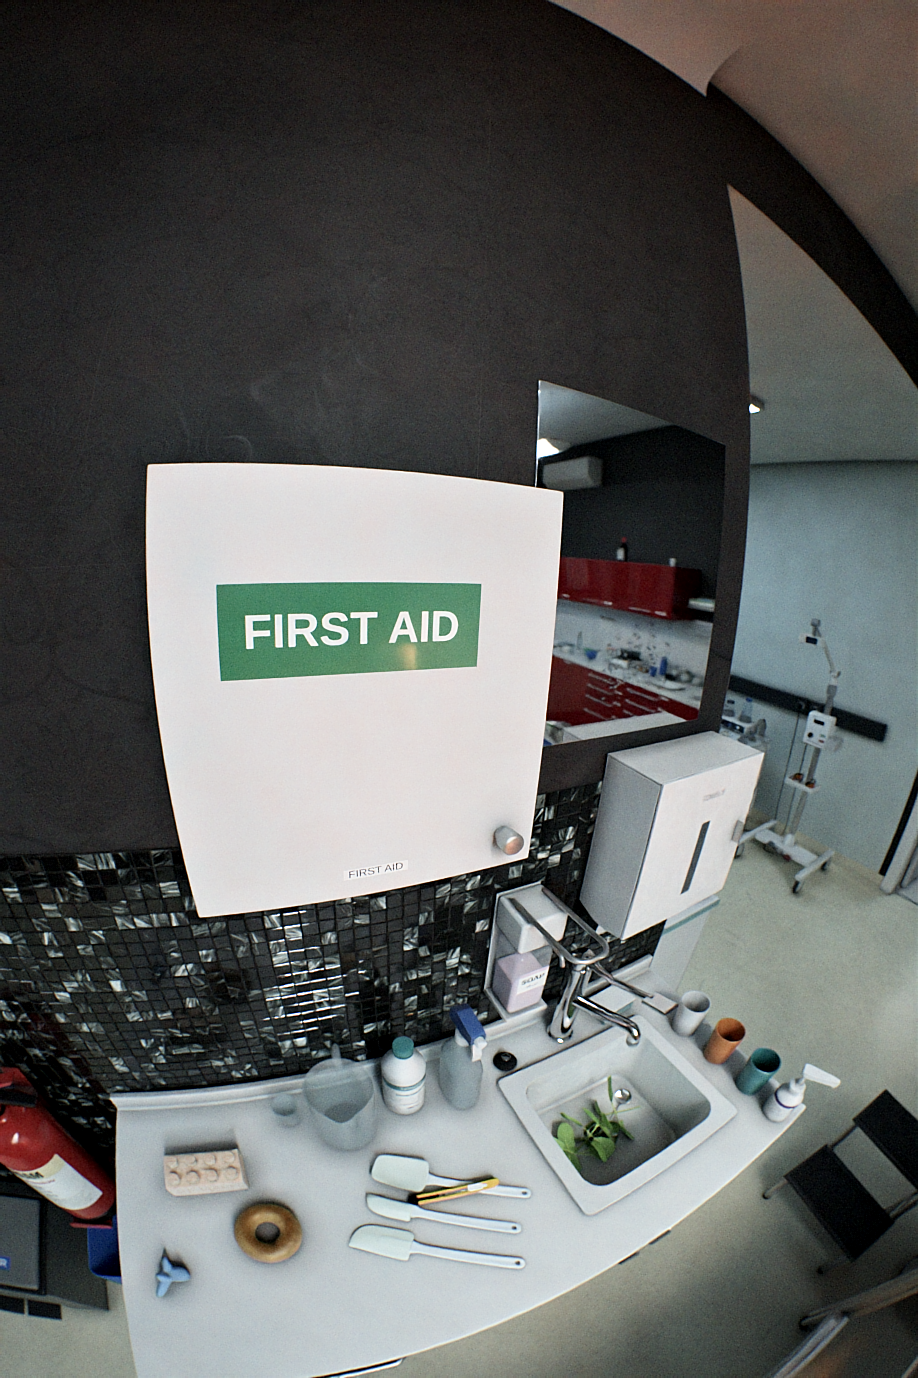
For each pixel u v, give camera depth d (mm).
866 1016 1335
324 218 391
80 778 441
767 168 616
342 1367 174
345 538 363
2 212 232
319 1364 174
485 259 475
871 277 879
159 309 359
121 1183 379
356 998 664
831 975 1636
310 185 370
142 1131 489
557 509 431
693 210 569
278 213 370
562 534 608
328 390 456
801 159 641
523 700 466
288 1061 647
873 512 2202
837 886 2294
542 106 421
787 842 2555
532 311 518
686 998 807
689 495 687
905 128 339
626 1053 799
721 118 535
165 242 335
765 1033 1420
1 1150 295
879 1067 1060
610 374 584
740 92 493
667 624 726
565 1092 759
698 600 746
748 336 1252
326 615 371
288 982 606
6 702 389
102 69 191
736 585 790
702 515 708
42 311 304
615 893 716
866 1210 469
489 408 531
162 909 507
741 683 3267
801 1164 720
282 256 390
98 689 433
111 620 424
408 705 419
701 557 727
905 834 2054
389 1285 316
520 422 551
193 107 273
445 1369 355
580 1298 552
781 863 2623
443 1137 586
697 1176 457
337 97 331
